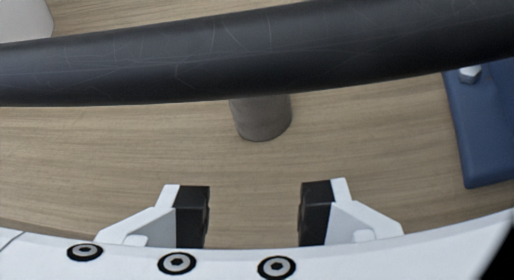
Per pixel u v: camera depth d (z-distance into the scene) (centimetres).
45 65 18.2
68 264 8.3
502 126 12.9
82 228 23.6
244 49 13.6
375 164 17.7
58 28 49.0
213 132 26.0
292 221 17.8
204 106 28.5
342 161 19.2
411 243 5.9
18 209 27.1
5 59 19.7
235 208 20.3
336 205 9.5
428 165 15.6
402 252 5.7
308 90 13.1
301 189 11.4
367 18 11.4
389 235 7.3
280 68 12.9
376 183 16.8
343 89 23.4
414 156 16.6
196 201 11.7
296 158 21.1
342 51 11.7
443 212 12.9
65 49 18.0
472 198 12.3
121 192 25.0
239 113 23.3
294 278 6.3
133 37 16.5
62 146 31.2
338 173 18.7
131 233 10.5
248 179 21.6
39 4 46.7
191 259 7.8
